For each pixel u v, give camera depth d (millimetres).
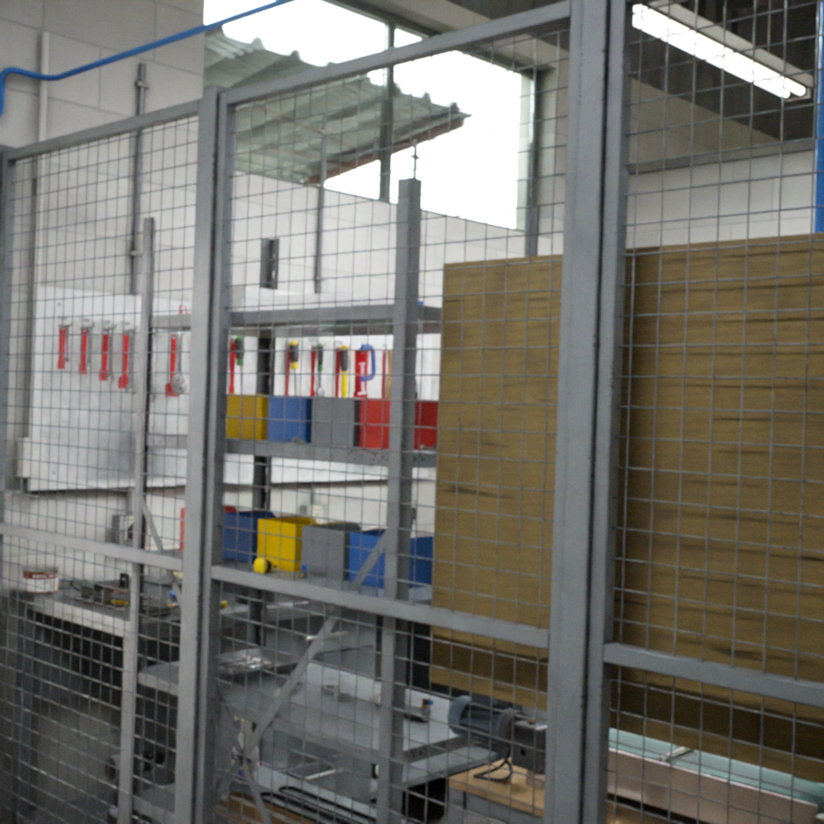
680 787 2030
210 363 2643
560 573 1949
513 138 5339
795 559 1759
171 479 3840
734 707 1740
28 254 3485
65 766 3617
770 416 1792
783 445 1696
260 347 3208
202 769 2627
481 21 4981
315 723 2489
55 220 3546
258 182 4117
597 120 1907
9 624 3470
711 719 1850
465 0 5053
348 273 4447
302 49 4398
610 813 2106
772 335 1793
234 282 4050
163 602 3334
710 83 6608
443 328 2271
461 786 2261
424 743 2177
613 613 1907
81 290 3581
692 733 1873
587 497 1903
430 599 2358
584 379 1913
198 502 2645
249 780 2535
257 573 2525
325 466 4341
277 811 2829
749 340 1820
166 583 3675
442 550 2259
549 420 2087
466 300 2231
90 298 3604
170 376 3826
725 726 1833
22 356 3479
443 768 4051
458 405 2239
